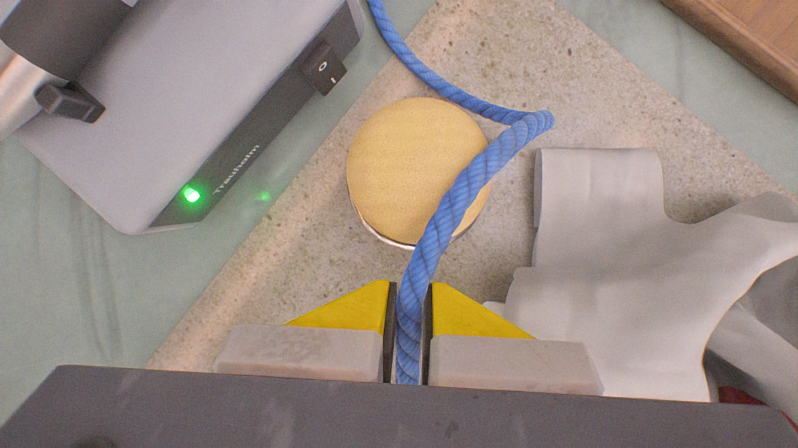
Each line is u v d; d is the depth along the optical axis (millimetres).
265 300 216
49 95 137
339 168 212
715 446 55
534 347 78
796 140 206
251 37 154
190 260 219
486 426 58
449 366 74
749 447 55
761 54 192
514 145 109
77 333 223
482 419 58
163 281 220
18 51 130
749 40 190
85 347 223
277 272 215
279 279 215
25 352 224
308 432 57
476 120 208
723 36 197
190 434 56
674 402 61
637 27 207
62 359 223
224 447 55
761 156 207
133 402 60
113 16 138
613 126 206
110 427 57
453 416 59
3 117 137
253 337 80
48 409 59
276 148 215
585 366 75
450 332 88
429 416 59
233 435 56
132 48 155
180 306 220
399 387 63
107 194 158
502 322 93
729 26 191
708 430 57
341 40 182
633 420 59
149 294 220
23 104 138
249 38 154
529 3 205
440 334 81
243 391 62
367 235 212
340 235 213
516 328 91
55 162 158
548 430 57
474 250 211
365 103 210
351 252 213
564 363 75
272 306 216
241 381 63
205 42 154
